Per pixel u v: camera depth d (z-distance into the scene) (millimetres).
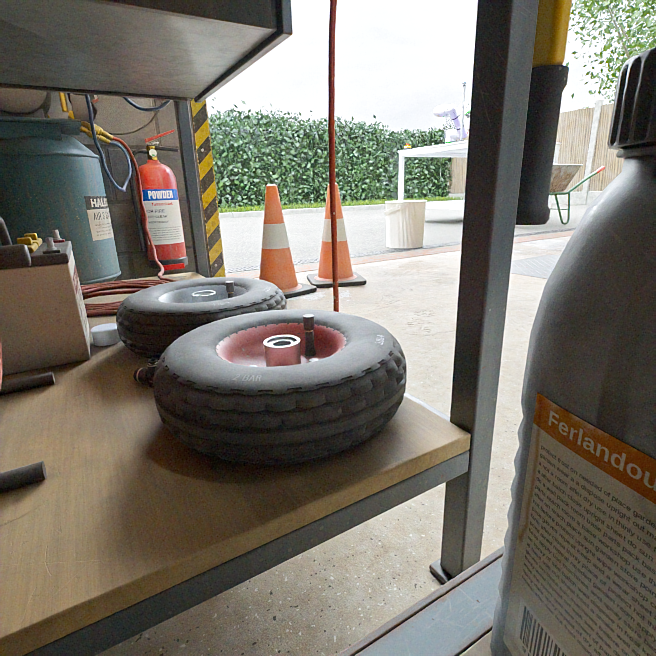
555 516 134
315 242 3659
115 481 346
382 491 353
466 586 224
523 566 153
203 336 446
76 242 1239
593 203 120
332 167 653
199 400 338
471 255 359
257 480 342
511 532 160
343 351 396
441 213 7151
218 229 1850
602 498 116
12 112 1104
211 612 445
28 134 1152
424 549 515
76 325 588
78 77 807
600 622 123
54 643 241
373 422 364
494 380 392
